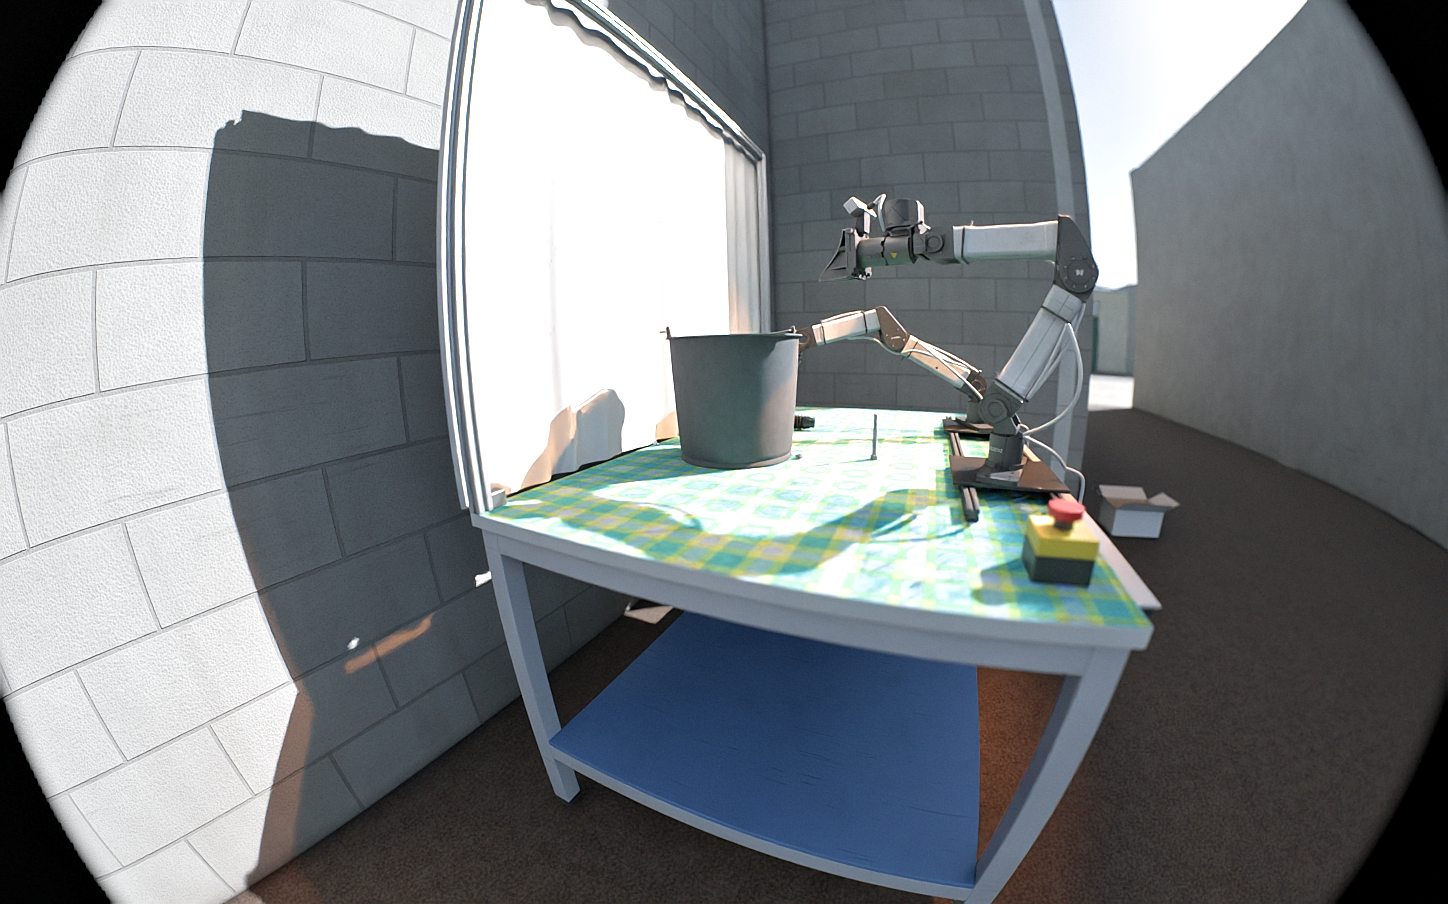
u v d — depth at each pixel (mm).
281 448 615
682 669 1002
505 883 604
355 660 734
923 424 1360
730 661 1029
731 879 657
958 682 881
